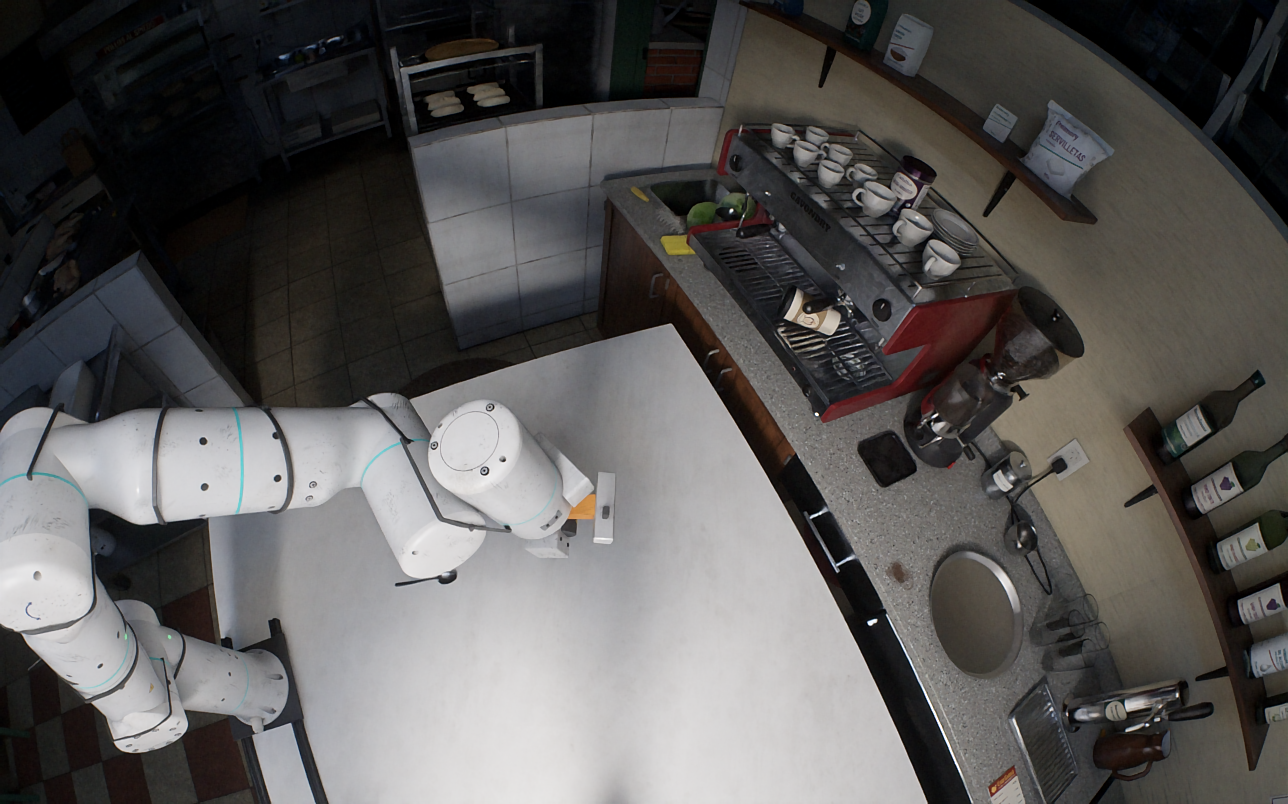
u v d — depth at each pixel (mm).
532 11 1717
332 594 959
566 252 2051
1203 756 647
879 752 915
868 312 921
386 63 2371
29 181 1675
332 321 2374
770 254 1298
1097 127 526
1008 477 1095
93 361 1184
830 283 1215
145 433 298
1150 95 362
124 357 1261
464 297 2040
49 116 1394
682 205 1714
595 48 2038
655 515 1080
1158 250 547
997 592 1076
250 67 2296
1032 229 825
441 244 1738
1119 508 869
